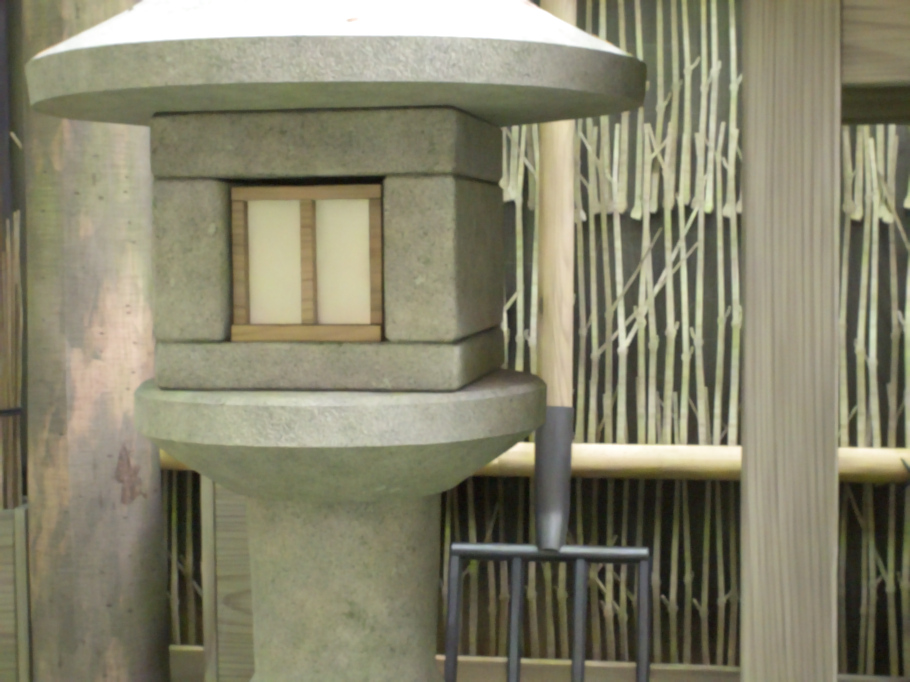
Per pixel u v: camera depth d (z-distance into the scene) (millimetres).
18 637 1535
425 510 1032
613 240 1627
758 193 838
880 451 1560
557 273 1497
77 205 1395
